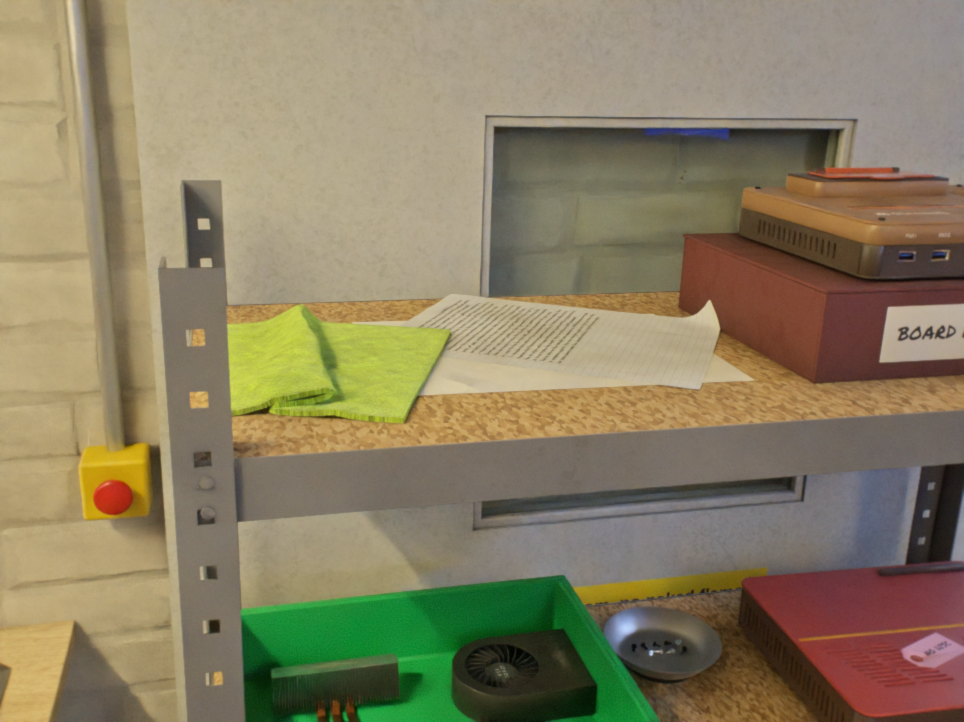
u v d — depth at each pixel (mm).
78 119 973
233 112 963
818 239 834
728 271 895
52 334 1050
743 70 1078
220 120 962
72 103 990
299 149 988
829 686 948
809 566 1304
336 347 816
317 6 953
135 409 1094
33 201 1005
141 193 965
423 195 1033
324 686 975
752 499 1255
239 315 922
